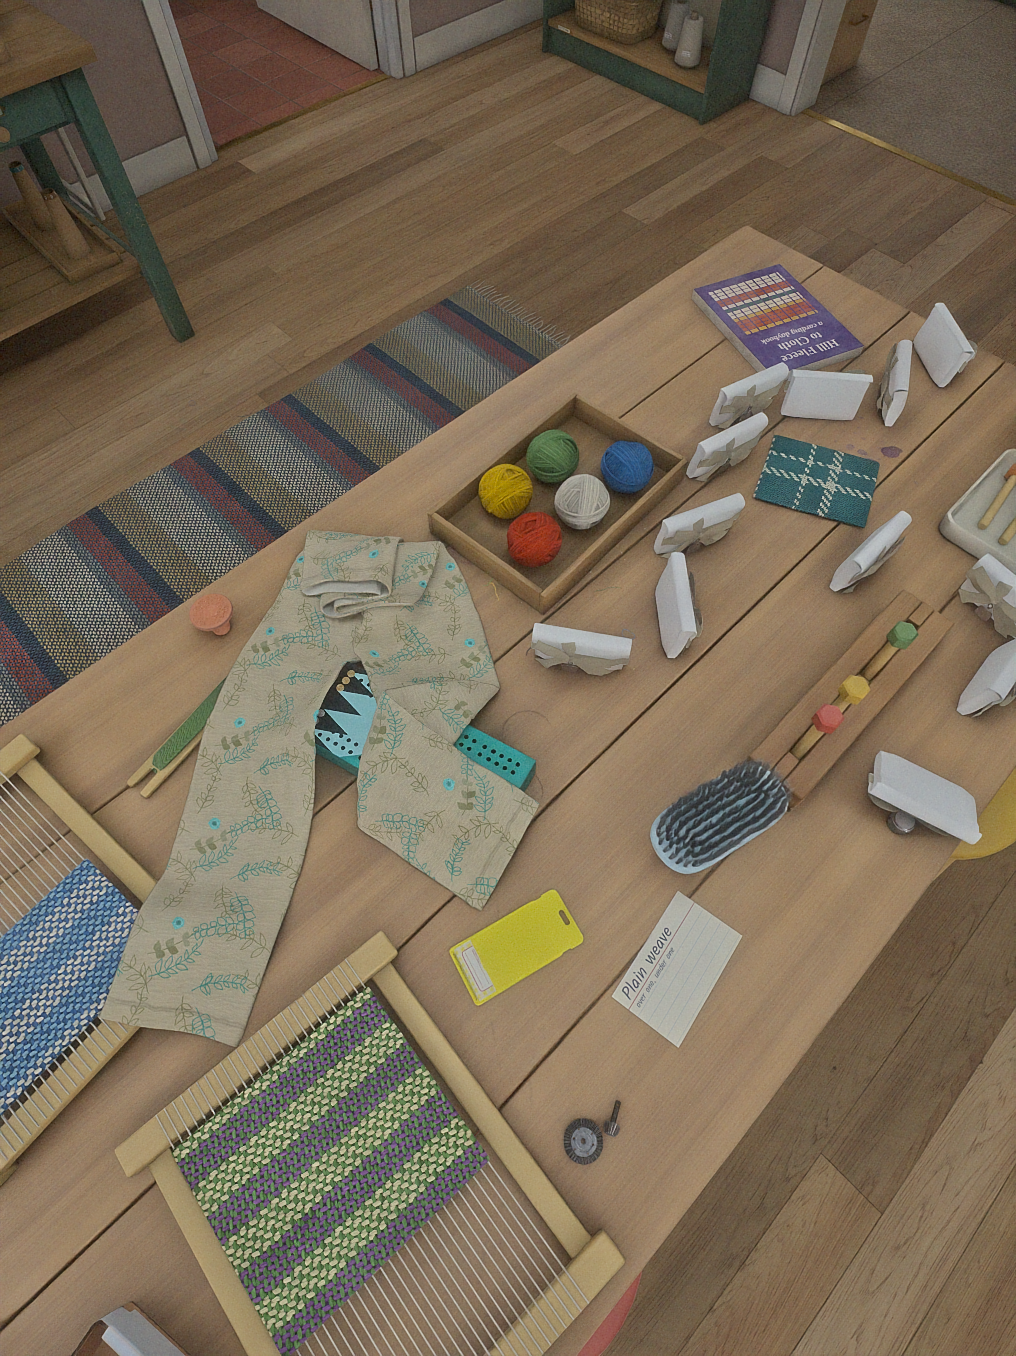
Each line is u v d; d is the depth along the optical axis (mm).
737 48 2752
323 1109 633
